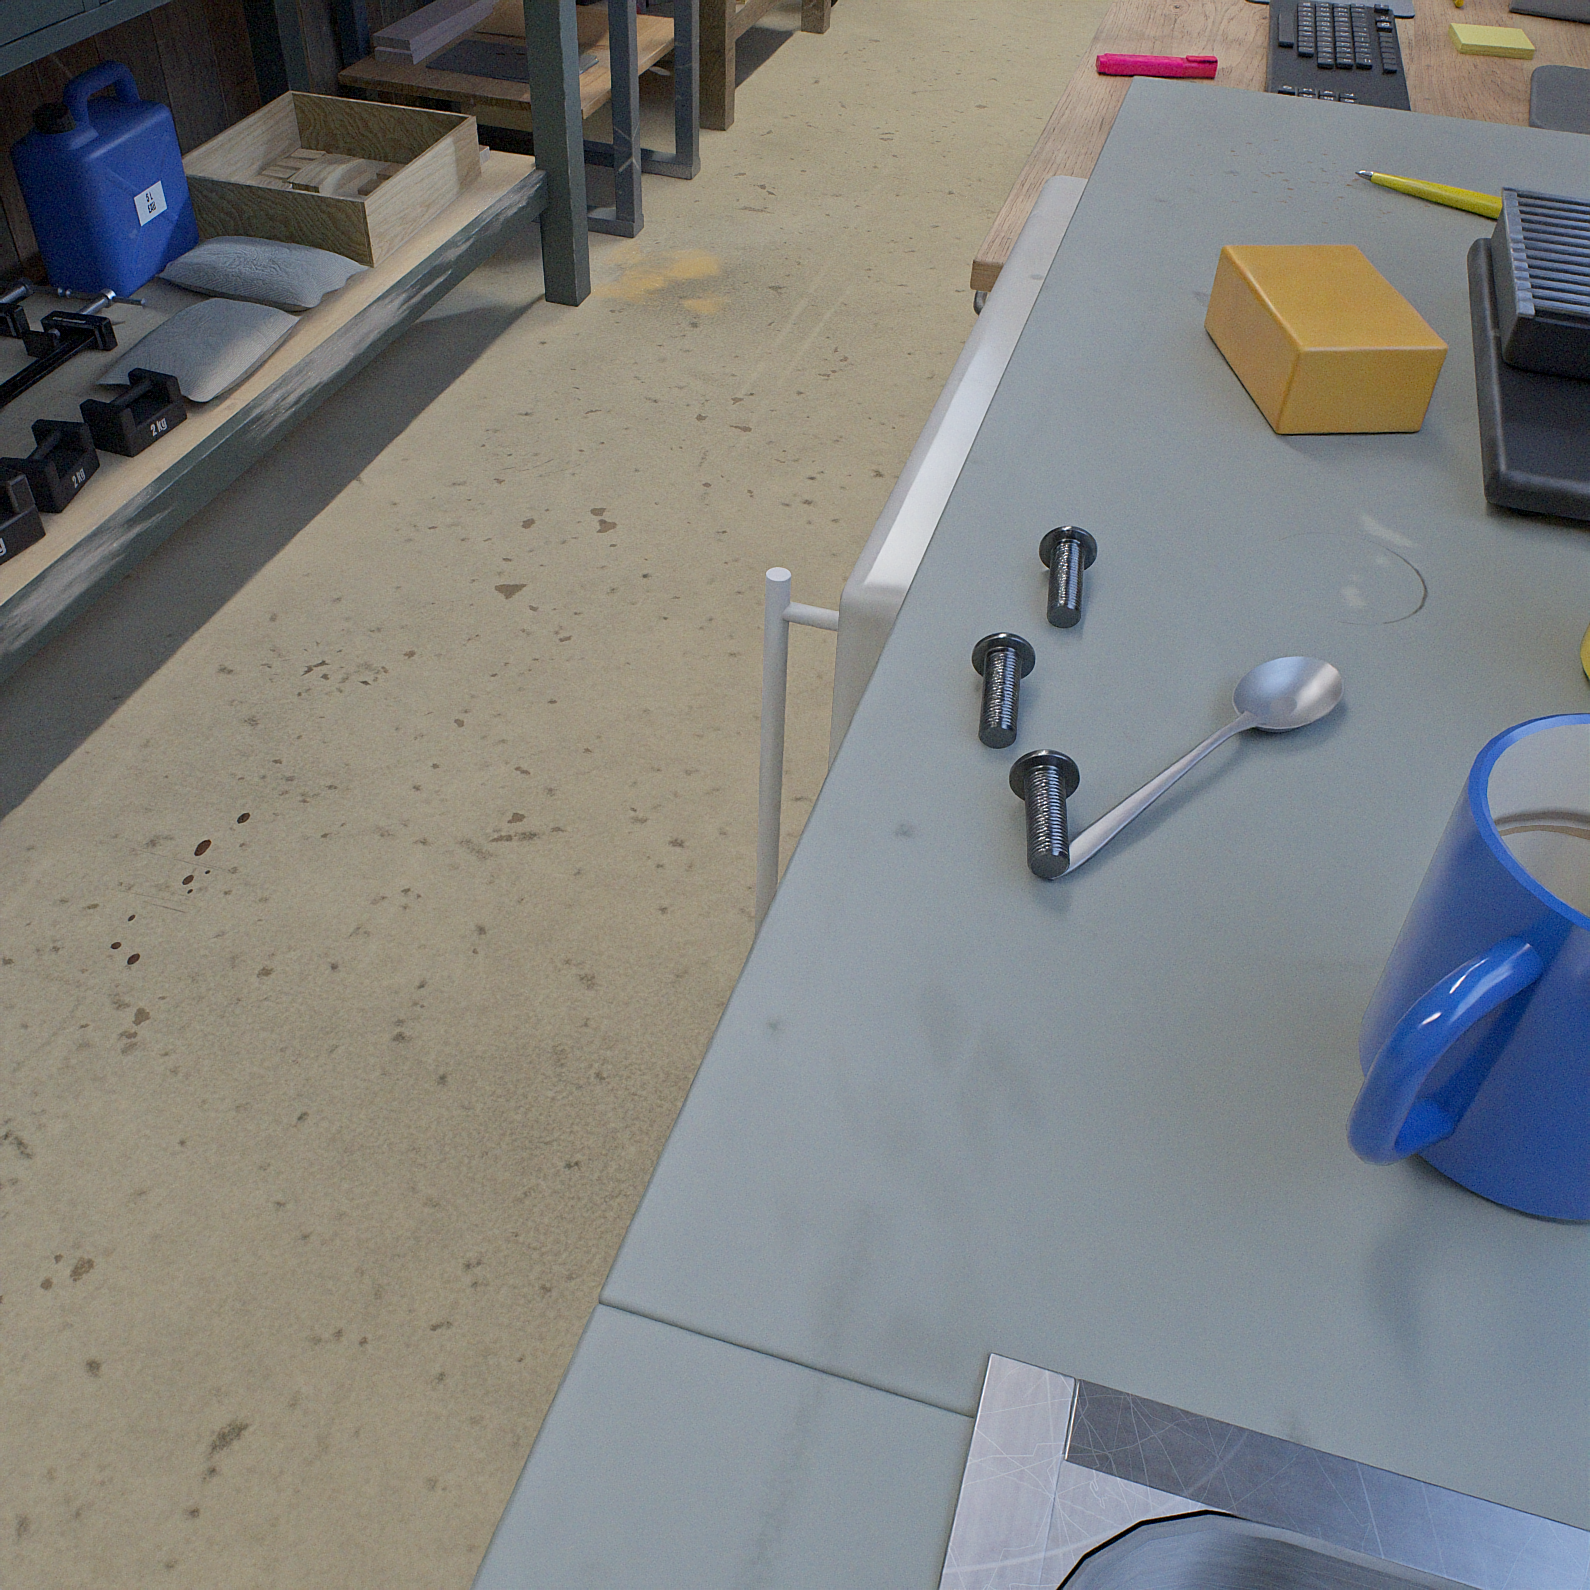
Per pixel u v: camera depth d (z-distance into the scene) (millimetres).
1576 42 1655
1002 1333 330
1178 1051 390
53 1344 1257
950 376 800
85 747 1811
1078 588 526
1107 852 444
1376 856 447
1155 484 603
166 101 2517
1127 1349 329
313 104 2554
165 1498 1168
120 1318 1276
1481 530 586
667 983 1573
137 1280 1302
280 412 1996
